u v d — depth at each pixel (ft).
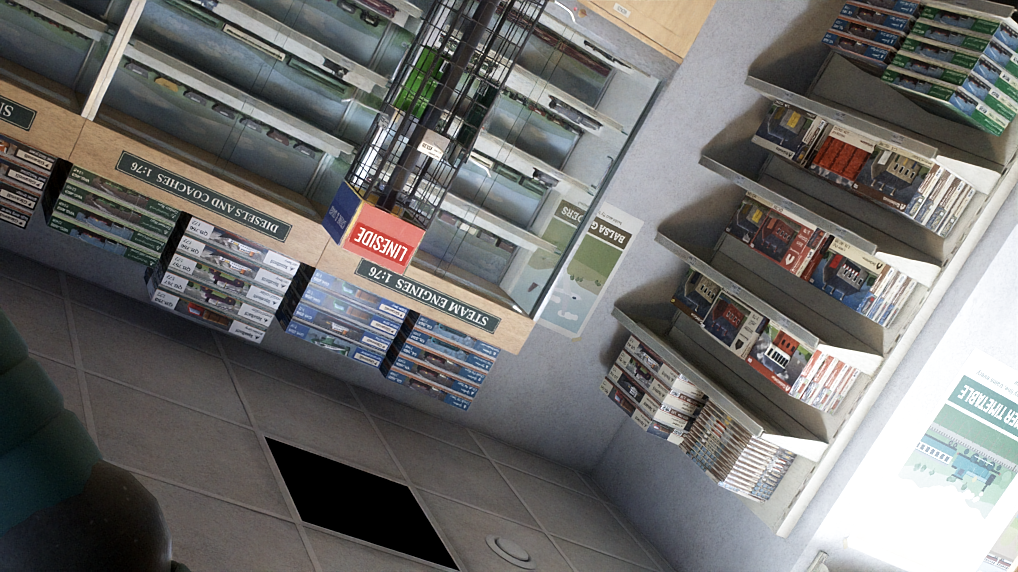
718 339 15.919
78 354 12.916
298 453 13.586
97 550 0.366
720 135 17.349
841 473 14.920
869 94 16.314
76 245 15.020
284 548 11.246
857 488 14.876
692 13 14.910
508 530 14.823
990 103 13.785
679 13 14.854
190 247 14.283
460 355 16.057
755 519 15.854
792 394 14.566
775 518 15.229
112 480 0.381
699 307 16.763
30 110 12.893
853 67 16.747
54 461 0.367
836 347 14.303
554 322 17.711
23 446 0.364
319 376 16.580
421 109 9.751
